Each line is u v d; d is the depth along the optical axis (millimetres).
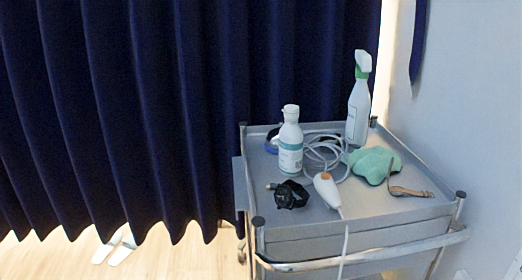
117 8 752
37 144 791
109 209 985
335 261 404
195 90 787
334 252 501
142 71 729
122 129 853
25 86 726
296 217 520
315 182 574
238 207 569
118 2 749
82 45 781
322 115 858
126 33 796
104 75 742
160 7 767
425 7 609
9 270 1281
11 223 889
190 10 703
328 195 529
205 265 1437
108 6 721
